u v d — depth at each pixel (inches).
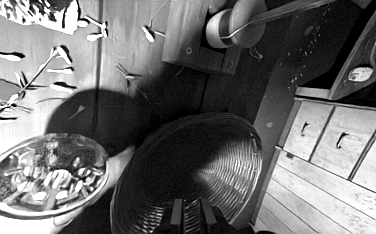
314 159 54.91
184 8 7.05
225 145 13.04
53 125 8.27
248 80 12.77
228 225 3.10
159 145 10.78
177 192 12.85
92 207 10.46
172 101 10.55
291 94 60.98
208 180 13.88
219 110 12.45
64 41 7.50
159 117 10.51
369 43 48.81
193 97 11.13
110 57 8.38
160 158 11.13
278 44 12.93
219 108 12.39
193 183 13.28
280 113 61.82
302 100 59.77
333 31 59.12
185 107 11.10
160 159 11.18
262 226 69.04
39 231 9.58
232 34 5.90
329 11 55.21
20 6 5.86
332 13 56.05
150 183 11.42
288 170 61.33
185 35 7.18
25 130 7.92
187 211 12.77
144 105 9.85
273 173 66.01
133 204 10.11
